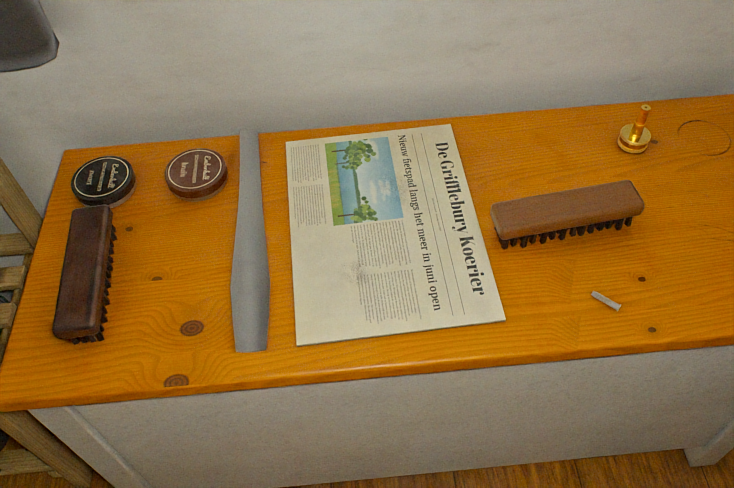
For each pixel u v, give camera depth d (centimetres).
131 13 72.2
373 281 68.1
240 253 70.9
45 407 63.1
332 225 72.9
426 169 77.6
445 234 71.5
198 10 72.6
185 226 74.1
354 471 91.3
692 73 85.7
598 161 77.9
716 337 63.4
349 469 90.5
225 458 83.2
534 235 69.4
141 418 71.6
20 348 65.1
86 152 82.0
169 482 88.6
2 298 106.8
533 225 67.2
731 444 93.4
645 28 79.5
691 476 99.9
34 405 62.5
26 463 95.6
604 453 94.2
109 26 73.2
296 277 68.7
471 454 89.8
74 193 75.1
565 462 101.9
